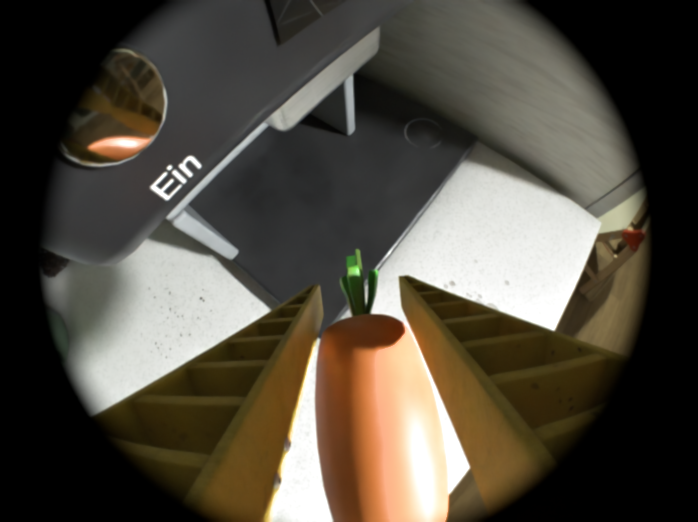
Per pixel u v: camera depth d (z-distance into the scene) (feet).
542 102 0.702
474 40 0.693
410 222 0.798
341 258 0.775
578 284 3.559
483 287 0.775
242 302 0.804
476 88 0.816
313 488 0.632
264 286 0.763
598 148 0.674
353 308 0.345
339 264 0.769
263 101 0.166
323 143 0.909
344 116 0.829
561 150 0.774
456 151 0.869
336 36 0.178
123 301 0.826
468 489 2.848
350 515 0.204
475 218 0.845
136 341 0.781
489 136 0.932
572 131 0.700
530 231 0.820
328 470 0.232
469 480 2.887
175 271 0.849
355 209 0.822
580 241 0.798
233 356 0.199
